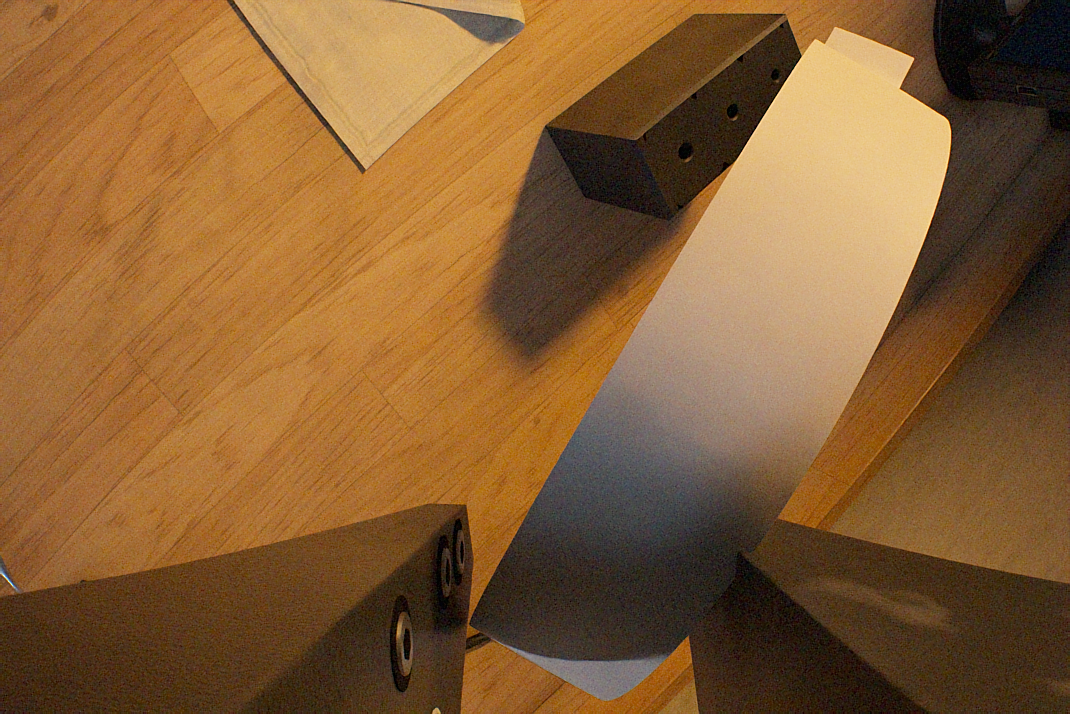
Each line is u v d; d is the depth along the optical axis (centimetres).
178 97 29.3
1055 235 67.2
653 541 7.3
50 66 25.2
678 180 37.1
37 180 26.0
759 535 7.2
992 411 57.1
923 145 8.5
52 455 28.5
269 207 33.0
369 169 35.5
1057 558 46.1
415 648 6.6
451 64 36.4
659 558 7.4
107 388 29.9
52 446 28.4
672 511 7.2
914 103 9.4
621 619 7.7
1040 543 47.5
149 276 30.3
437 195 37.8
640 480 7.2
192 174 30.6
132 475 31.2
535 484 45.2
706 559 7.3
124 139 28.3
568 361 44.6
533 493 45.3
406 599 6.4
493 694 47.0
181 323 31.6
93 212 28.1
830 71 8.9
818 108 8.2
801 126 8.0
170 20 28.2
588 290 44.3
